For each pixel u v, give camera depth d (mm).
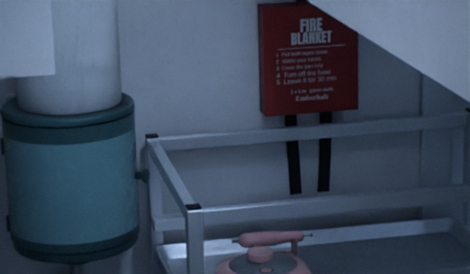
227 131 2587
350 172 2712
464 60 1471
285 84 2585
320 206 2174
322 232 2647
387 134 2708
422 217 2755
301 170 2689
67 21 2301
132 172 2428
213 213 2139
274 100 2588
